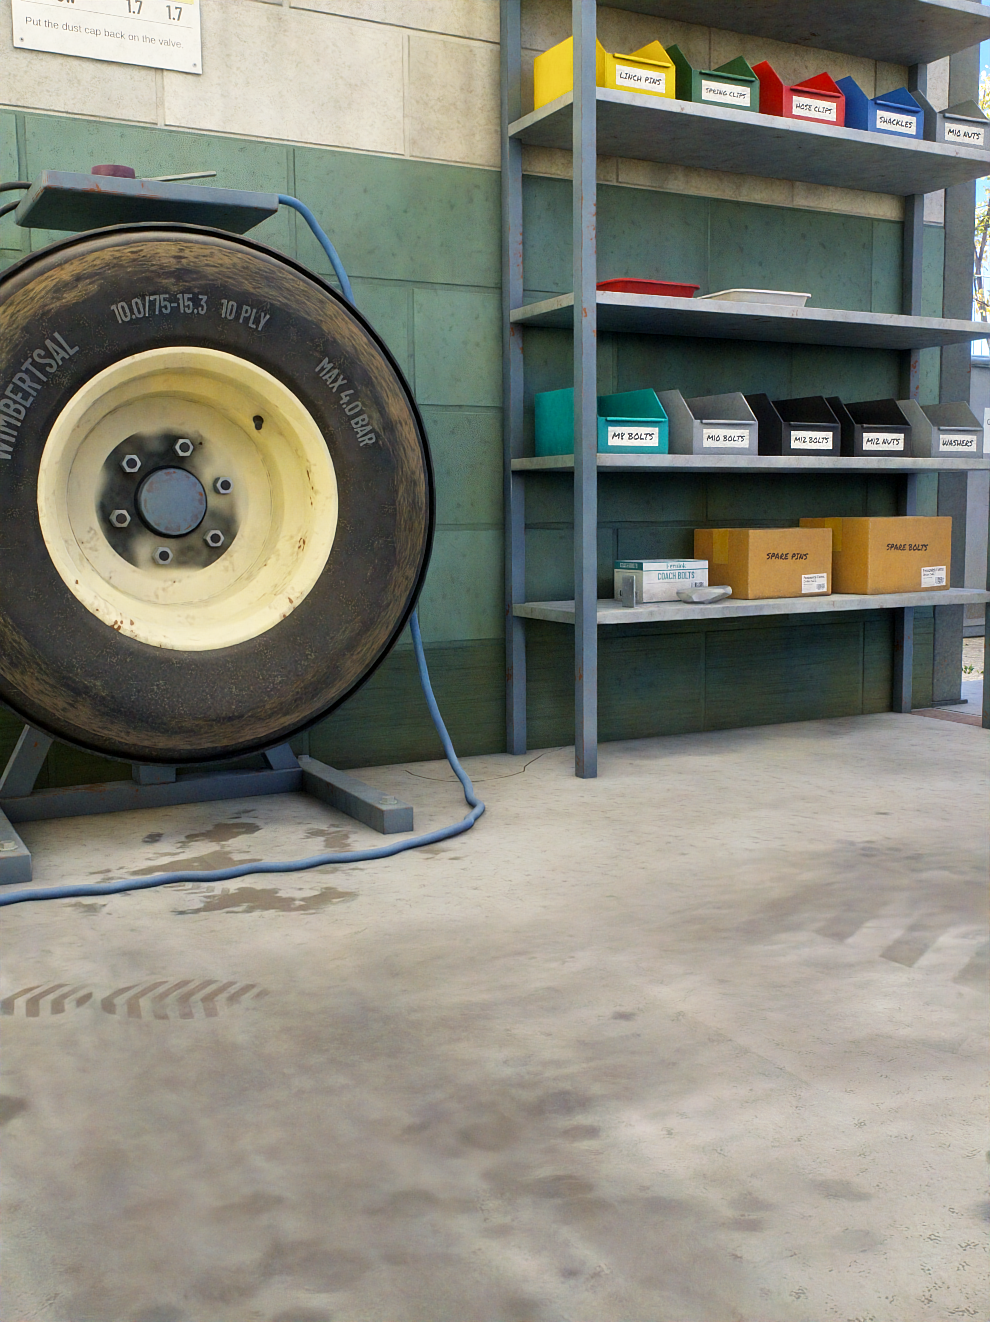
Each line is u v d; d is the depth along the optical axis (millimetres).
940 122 2633
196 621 1933
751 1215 896
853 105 2572
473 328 2499
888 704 3089
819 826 1987
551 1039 1198
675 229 2689
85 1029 1231
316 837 1950
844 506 2969
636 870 1755
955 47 2807
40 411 1724
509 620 2569
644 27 2611
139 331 1773
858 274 2924
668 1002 1285
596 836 1939
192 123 2221
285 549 1991
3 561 1716
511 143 2462
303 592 1928
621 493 2689
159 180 1986
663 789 2259
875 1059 1148
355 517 1943
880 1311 788
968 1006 1267
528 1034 1210
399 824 1972
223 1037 1210
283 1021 1246
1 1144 1008
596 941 1468
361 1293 811
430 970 1381
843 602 2602
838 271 2897
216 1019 1253
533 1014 1257
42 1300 807
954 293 3062
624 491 2692
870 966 1380
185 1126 1035
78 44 2119
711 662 2836
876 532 2712
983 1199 914
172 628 1886
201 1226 889
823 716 2999
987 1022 1227
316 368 1890
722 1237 870
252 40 2255
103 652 1790
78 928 1532
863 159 2642
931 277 3025
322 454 1924
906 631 3046
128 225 1785
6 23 2074
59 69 2116
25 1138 1017
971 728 2848
